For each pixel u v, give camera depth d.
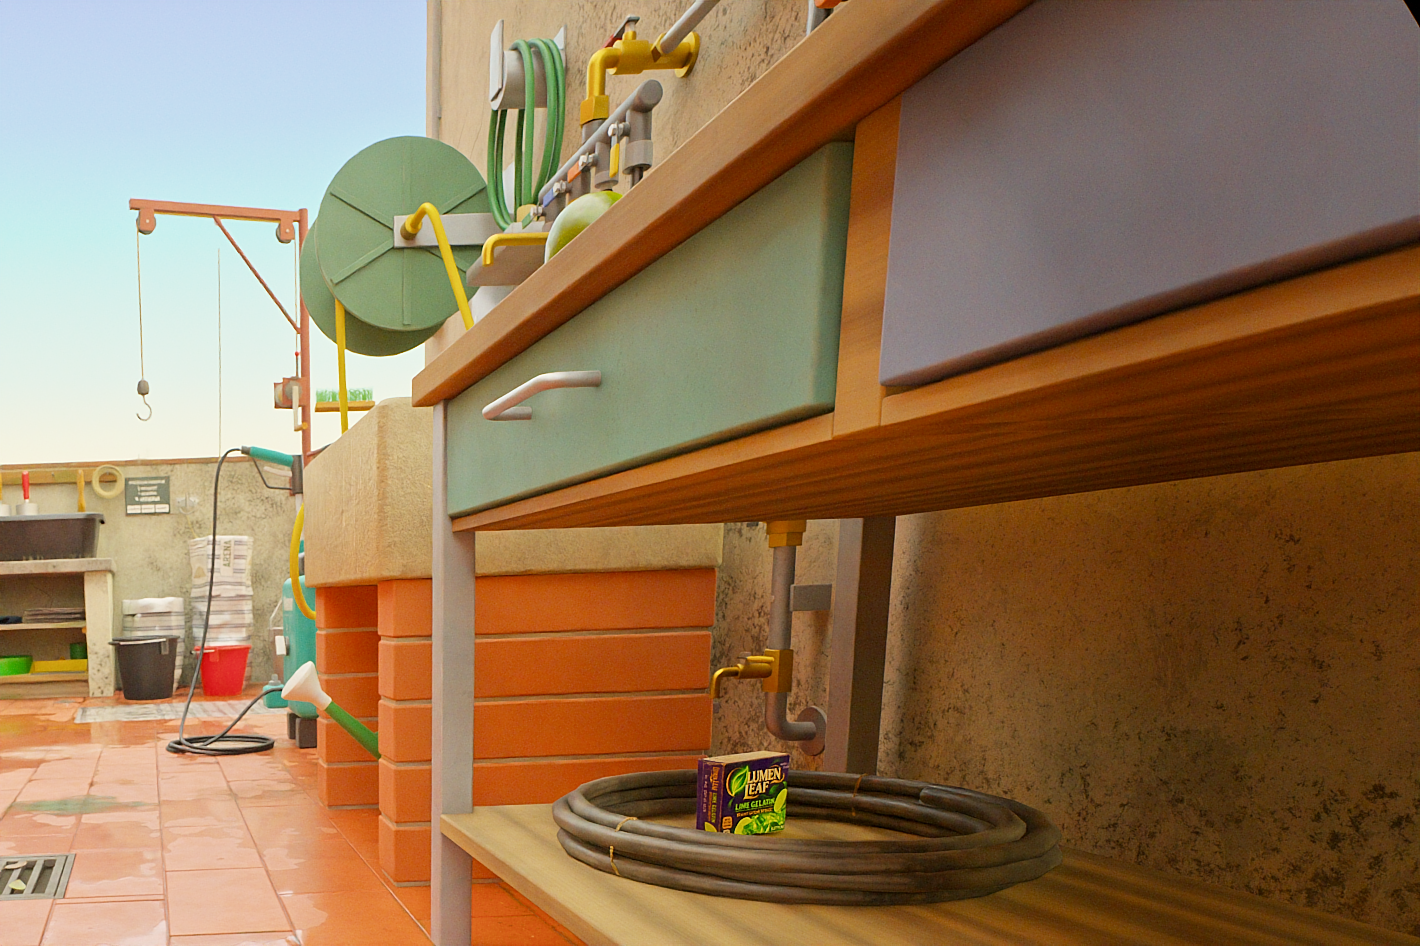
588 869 0.829
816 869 0.695
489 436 0.873
